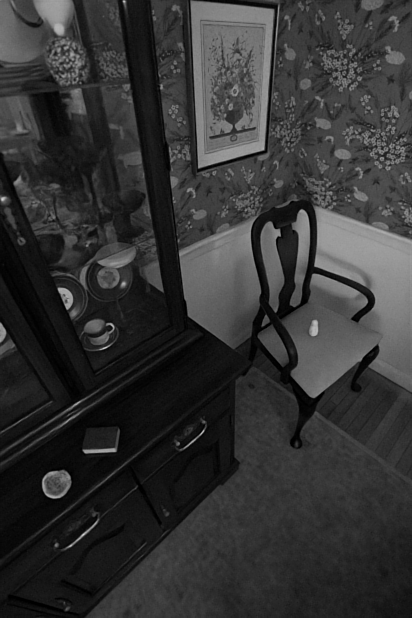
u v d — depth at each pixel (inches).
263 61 47.21
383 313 69.89
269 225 70.42
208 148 48.17
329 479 58.74
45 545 27.72
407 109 48.64
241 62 44.60
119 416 33.15
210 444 44.00
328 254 73.04
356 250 67.39
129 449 30.43
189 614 44.11
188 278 59.78
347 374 77.92
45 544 27.65
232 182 56.07
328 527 52.65
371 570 47.90
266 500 56.09
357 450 62.95
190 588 46.45
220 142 49.23
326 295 79.27
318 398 55.60
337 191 64.04
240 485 58.11
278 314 66.01
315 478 58.93
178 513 48.44
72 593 35.85
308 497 56.39
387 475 59.06
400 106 49.12
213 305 69.54
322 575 47.57
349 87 52.99
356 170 59.21
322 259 74.93
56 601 33.88
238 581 47.12
